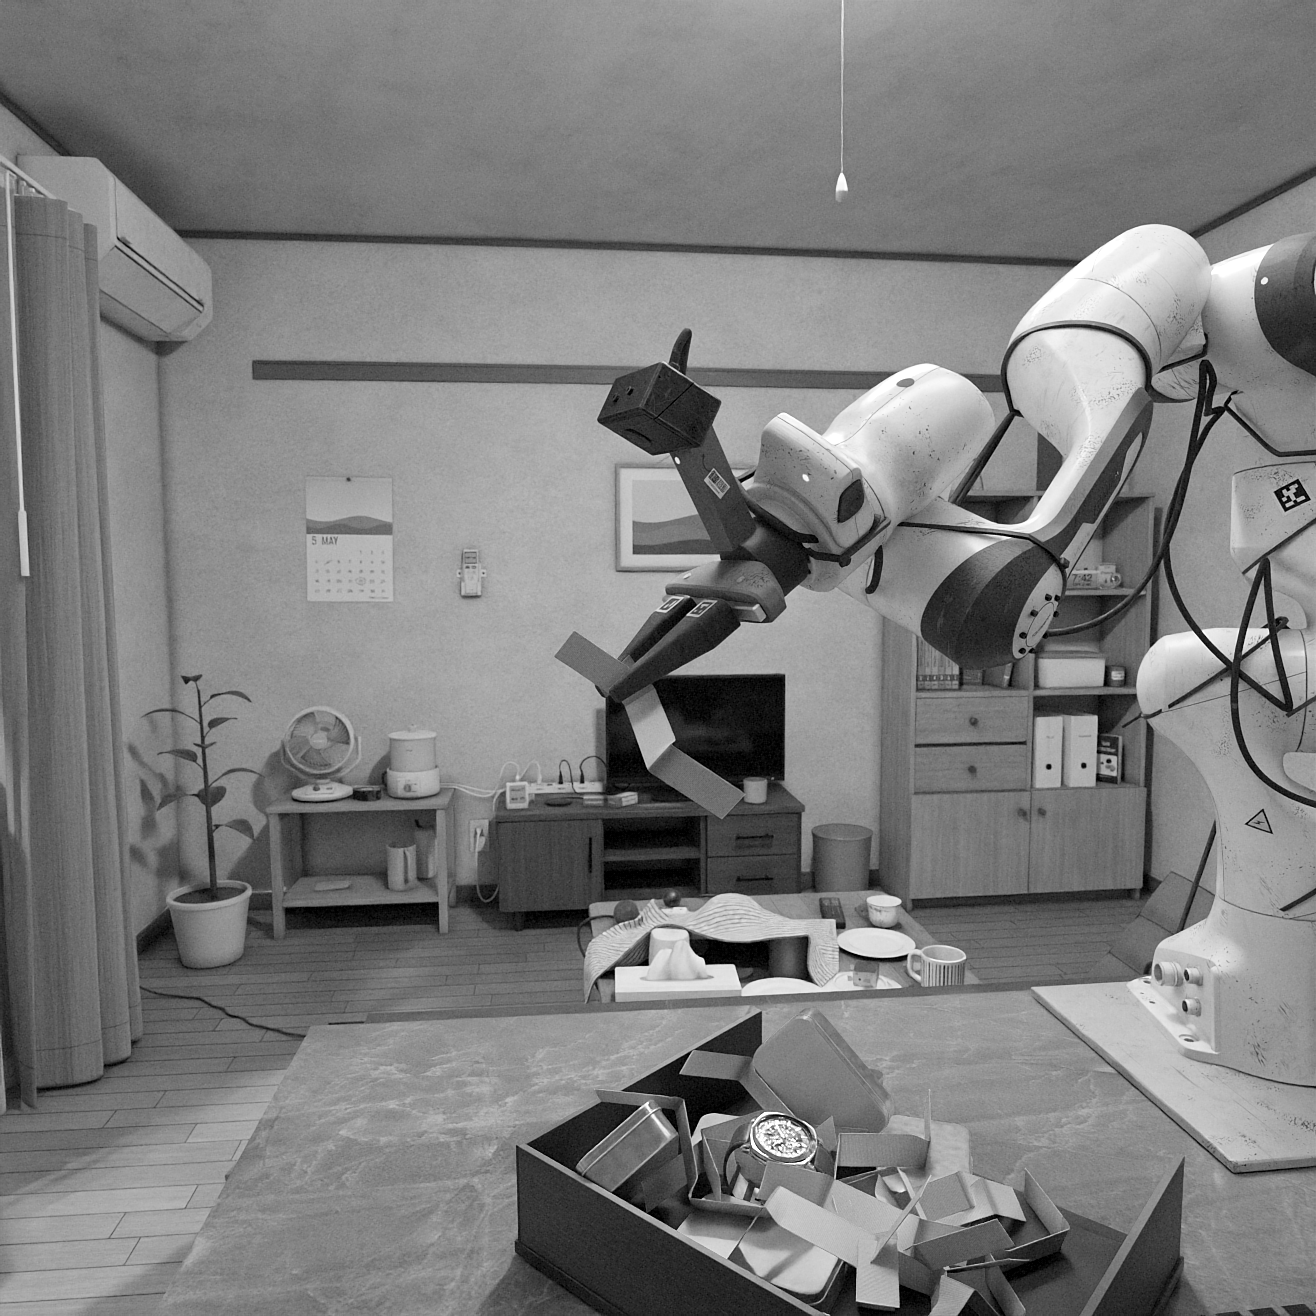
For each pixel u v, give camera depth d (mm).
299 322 3388
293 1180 716
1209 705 846
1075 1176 716
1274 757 833
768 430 583
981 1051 909
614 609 3593
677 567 3590
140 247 2646
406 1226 665
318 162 2782
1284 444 822
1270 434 831
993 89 2377
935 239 3451
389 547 3481
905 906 3500
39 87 2327
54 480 2174
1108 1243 624
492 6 2023
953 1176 628
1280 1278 606
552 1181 606
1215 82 2333
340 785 3360
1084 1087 842
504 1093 840
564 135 2626
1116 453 688
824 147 2706
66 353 2170
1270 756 832
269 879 3528
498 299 3458
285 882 3536
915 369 665
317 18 2058
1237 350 787
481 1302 594
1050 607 660
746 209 3166
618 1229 569
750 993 1826
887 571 690
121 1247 1727
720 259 3535
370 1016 995
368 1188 707
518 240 3441
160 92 2364
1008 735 3479
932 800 3444
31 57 2191
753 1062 707
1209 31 2111
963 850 3473
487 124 2558
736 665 3661
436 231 3352
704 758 3454
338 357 3412
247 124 2541
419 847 3466
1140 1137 765
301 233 3357
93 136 2594
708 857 3316
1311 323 734
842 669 3709
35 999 2237
